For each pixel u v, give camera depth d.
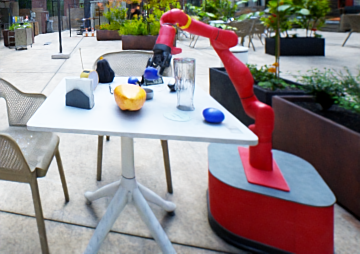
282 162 1.332
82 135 2.370
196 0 19.709
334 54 5.435
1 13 16.205
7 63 6.445
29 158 1.230
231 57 1.285
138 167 1.836
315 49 5.341
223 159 1.385
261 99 2.027
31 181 1.118
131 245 1.223
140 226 1.329
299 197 1.085
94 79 1.318
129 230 1.308
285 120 1.758
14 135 1.484
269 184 1.159
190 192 1.557
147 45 7.329
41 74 4.998
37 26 15.834
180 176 1.712
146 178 1.710
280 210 1.094
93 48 8.450
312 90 1.678
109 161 1.929
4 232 1.336
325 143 1.453
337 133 1.377
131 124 0.893
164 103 1.079
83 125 0.905
